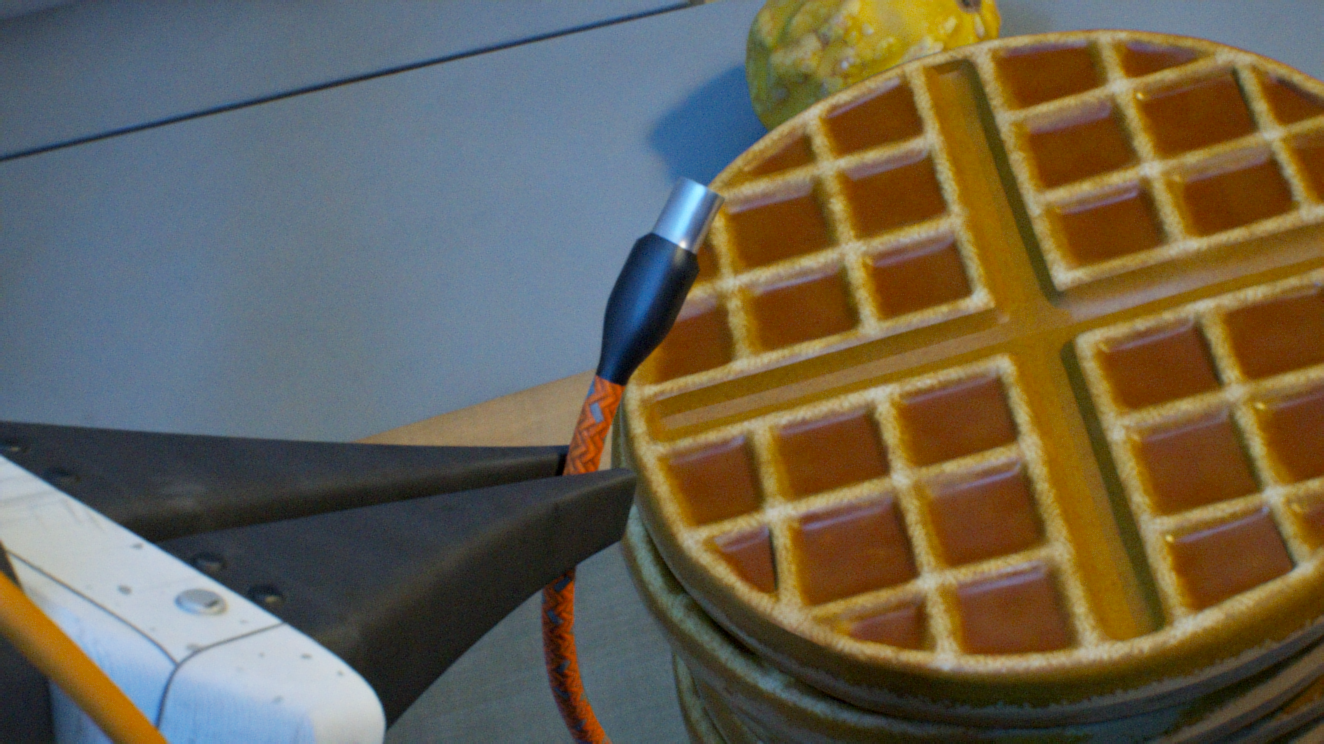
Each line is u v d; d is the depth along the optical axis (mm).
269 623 306
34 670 294
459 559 363
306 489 373
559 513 399
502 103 851
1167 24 805
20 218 869
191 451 370
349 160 850
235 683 293
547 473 419
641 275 413
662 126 827
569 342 774
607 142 828
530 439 747
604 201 810
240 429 782
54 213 867
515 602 394
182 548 335
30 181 881
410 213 827
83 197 869
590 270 792
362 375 785
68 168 881
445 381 776
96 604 299
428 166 840
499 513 383
